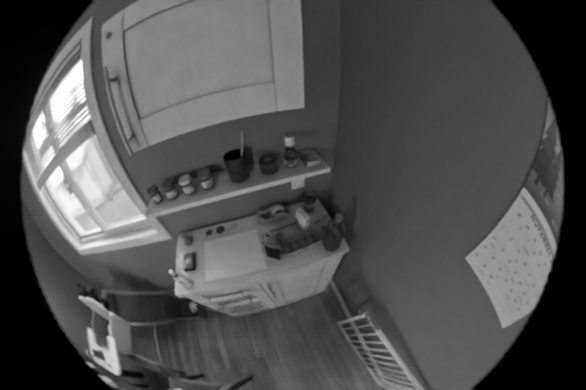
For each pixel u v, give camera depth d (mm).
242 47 284
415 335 374
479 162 193
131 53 170
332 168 873
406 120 369
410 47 248
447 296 275
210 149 592
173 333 872
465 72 151
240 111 378
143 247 747
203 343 872
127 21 97
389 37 286
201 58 267
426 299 360
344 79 556
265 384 631
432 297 335
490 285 136
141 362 358
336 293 1240
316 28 420
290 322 1101
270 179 601
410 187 418
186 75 278
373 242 657
